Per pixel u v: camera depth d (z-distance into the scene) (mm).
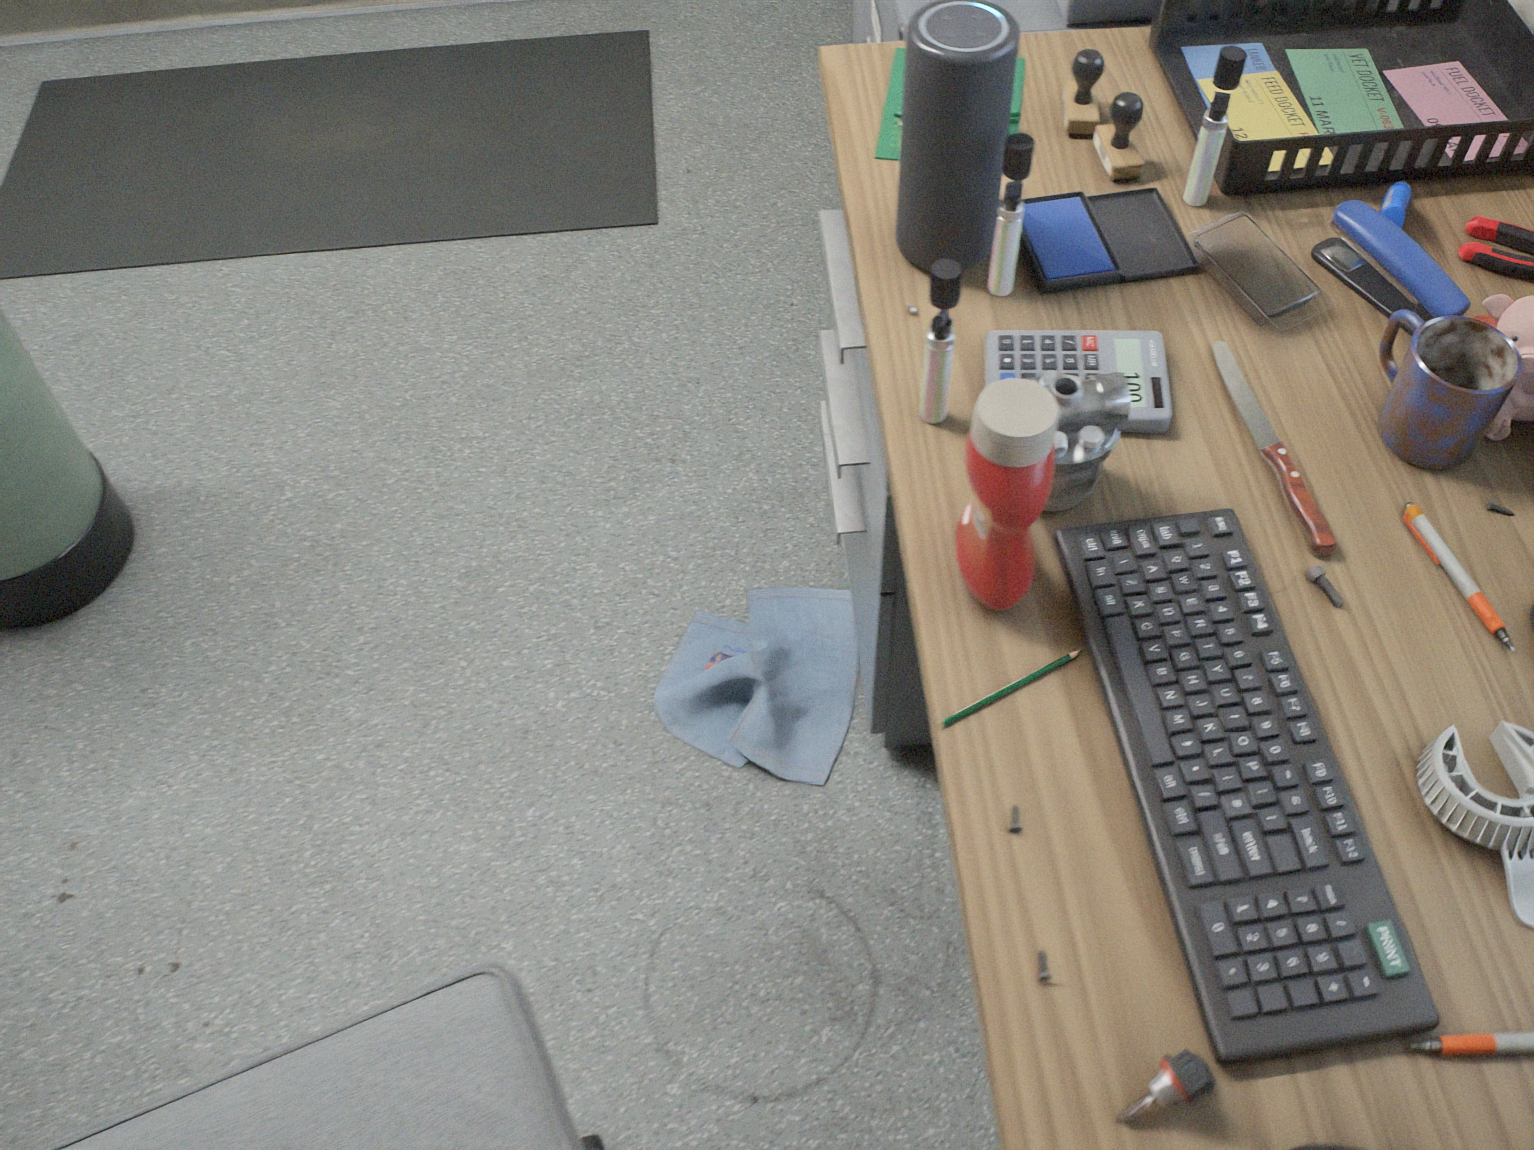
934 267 1013
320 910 1684
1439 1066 823
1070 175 1310
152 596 1966
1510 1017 838
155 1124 1094
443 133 2558
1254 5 1407
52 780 1797
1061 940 877
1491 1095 812
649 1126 1527
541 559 1986
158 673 1890
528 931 1663
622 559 1983
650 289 2305
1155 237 1252
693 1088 1551
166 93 2662
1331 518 1066
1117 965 866
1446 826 914
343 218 2426
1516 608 1013
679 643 1895
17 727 1845
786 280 2309
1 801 1780
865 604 1666
